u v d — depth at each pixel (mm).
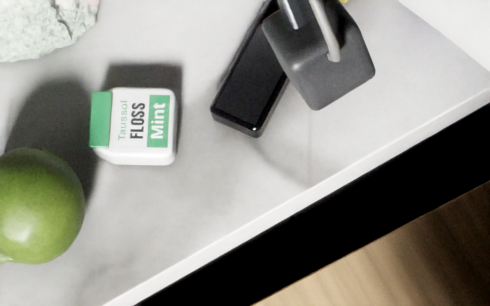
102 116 650
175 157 668
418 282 705
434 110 690
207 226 658
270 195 666
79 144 665
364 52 308
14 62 676
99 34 686
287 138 677
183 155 669
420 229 715
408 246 711
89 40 684
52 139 665
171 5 695
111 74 679
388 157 703
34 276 641
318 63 301
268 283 875
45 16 650
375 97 689
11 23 644
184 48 688
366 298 699
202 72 684
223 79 684
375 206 858
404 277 705
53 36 664
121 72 680
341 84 313
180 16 693
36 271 642
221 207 662
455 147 892
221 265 765
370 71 315
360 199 818
